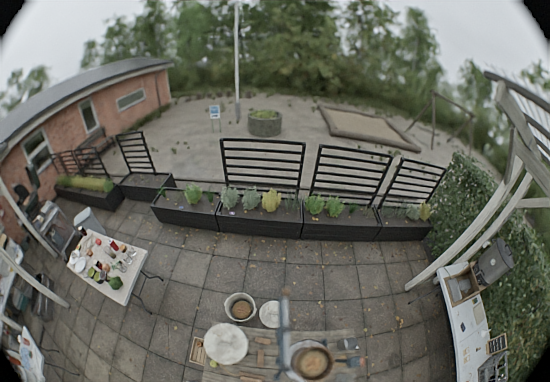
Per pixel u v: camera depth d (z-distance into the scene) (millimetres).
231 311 1733
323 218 2361
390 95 10572
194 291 1866
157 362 1106
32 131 1389
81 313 1143
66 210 2462
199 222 2426
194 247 2337
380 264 2196
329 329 1594
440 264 1310
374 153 1952
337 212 2293
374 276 2065
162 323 1484
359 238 2401
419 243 2417
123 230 2383
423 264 2108
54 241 1444
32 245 1405
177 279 1949
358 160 2045
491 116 6506
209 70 11593
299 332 1250
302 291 1962
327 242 2503
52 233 1405
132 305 1543
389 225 2269
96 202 2494
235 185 3374
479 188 1378
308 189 3343
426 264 2100
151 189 2642
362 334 1502
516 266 509
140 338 1261
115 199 2641
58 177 2491
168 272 2000
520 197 560
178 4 8932
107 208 2560
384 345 1344
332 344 1148
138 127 5955
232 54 9946
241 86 10700
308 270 2176
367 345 1388
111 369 787
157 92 7104
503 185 607
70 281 1403
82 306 1228
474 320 730
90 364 667
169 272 2002
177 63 11818
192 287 1901
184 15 7580
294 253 2364
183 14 7527
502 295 623
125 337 1201
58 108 2031
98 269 1156
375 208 2477
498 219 872
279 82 11554
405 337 1353
